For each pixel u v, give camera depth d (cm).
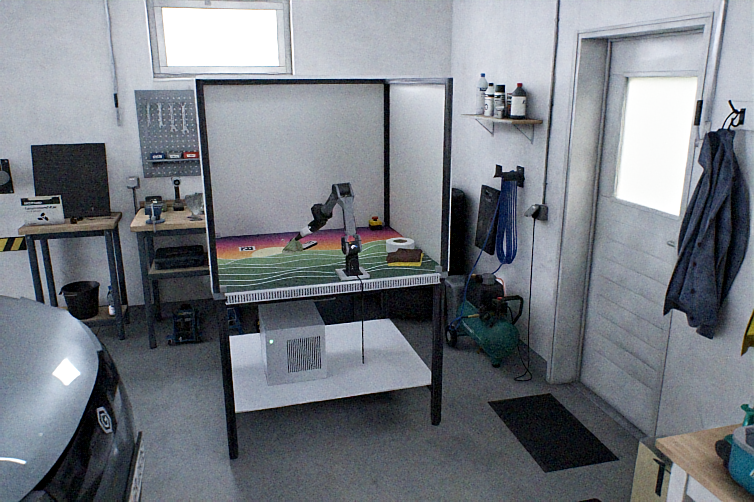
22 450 149.4
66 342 208.8
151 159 424.7
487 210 415.3
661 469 233.6
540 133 351.3
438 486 270.9
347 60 452.1
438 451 296.4
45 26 395.5
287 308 334.5
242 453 295.6
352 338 370.4
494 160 412.3
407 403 340.5
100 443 175.0
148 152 431.2
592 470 281.4
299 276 288.3
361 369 330.6
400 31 456.7
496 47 396.8
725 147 211.0
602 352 338.5
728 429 176.1
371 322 394.7
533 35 350.6
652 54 282.7
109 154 426.1
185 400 344.9
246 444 302.9
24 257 429.4
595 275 339.6
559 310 347.1
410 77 312.1
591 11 296.2
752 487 145.6
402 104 342.3
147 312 404.9
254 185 359.6
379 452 295.8
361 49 452.6
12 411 161.0
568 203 329.8
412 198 338.3
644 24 260.2
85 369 195.9
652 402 301.0
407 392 352.5
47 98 406.8
